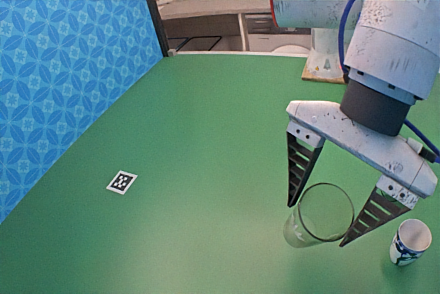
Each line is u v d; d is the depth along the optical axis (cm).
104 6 86.9
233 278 44.2
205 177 63.0
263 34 166.2
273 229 49.5
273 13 29.4
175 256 49.7
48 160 78.5
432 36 14.7
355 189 51.2
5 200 66.3
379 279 37.3
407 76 16.3
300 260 43.8
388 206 20.9
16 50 62.9
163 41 115.8
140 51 108.1
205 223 53.9
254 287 42.2
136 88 104.3
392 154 19.4
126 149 77.1
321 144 25.9
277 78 87.9
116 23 93.6
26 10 62.6
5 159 65.3
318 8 26.6
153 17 109.3
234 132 72.4
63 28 74.8
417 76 16.1
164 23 261.1
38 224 62.4
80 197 66.6
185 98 90.4
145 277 47.5
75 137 86.9
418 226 35.2
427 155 18.0
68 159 80.1
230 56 107.5
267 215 52.1
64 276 50.2
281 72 90.3
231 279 44.2
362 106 19.6
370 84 18.7
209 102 85.5
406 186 19.5
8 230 62.8
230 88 89.1
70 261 52.8
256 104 79.5
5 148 65.0
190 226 54.1
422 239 34.8
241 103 81.5
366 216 23.1
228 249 48.6
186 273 46.7
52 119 77.7
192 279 45.6
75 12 77.2
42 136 75.4
